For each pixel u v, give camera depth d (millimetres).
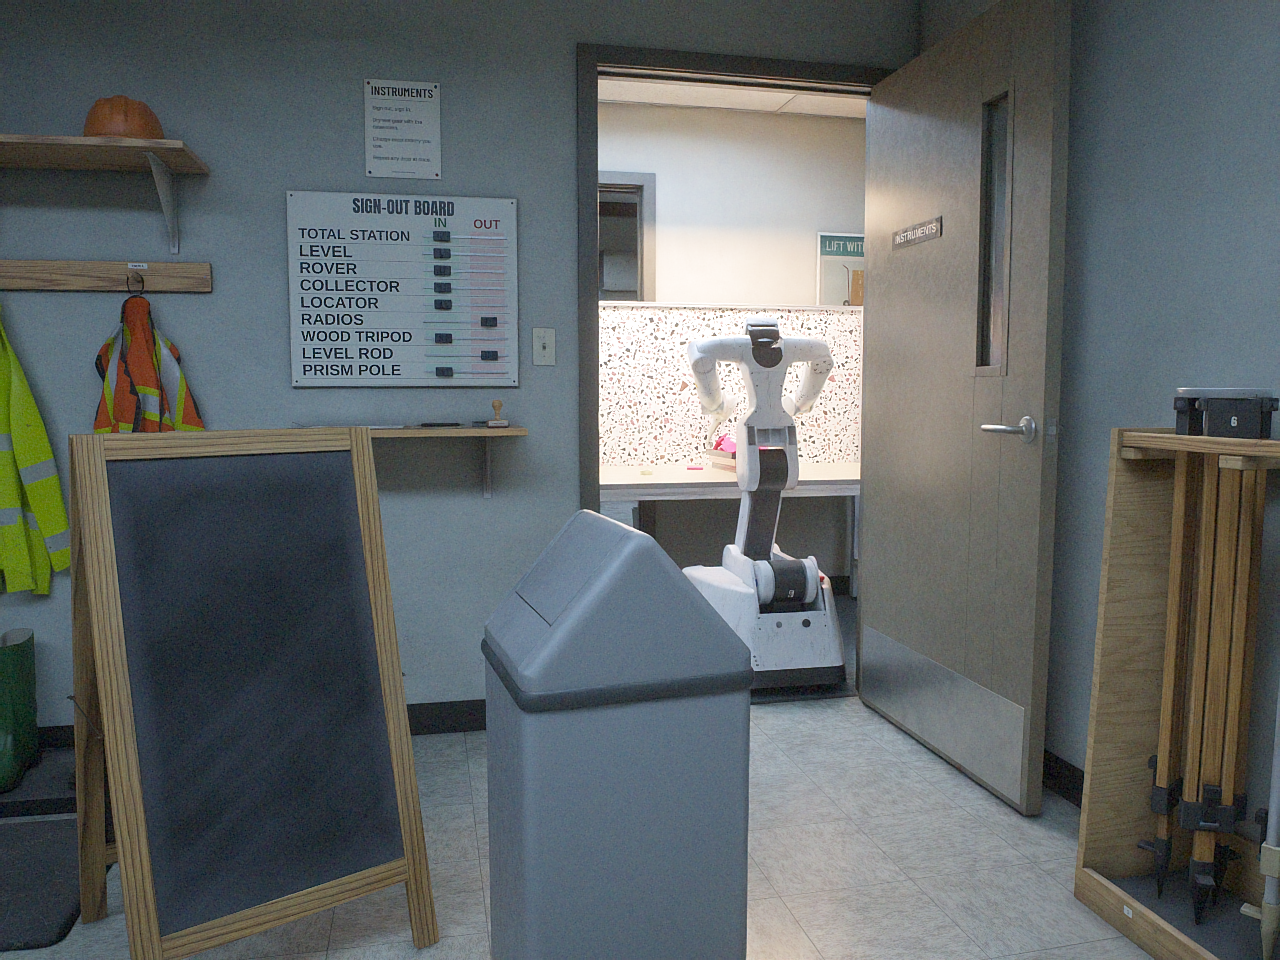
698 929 1493
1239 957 1677
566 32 2835
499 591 2951
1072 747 2426
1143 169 2135
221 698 1647
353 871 1743
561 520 2973
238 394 2729
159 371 2619
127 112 2387
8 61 2516
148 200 2628
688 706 1451
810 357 3529
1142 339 2155
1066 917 1891
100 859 1840
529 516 2950
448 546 2904
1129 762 1945
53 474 2598
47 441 2588
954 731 2648
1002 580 2413
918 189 2776
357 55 2712
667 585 1421
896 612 2972
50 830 2236
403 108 2751
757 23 2960
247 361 2726
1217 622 1723
